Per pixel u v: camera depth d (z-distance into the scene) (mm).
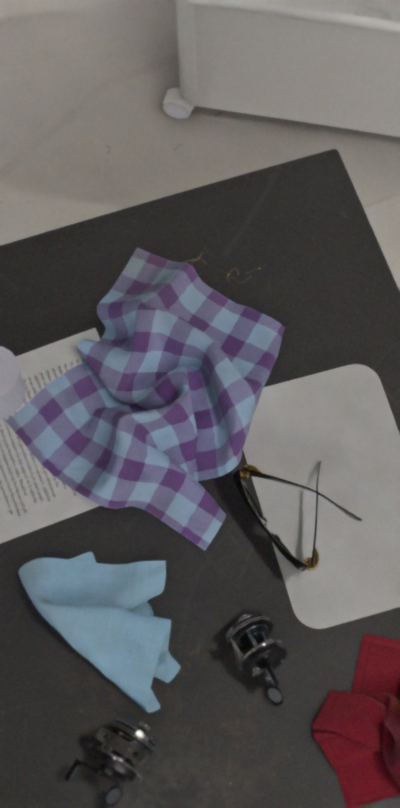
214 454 1753
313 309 1827
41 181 2787
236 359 1789
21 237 2741
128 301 1794
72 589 1690
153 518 1726
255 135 2822
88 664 1659
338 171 1903
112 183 2784
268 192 1892
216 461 1749
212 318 1821
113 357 1765
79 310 1830
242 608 1683
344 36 2502
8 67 2891
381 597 1684
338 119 2727
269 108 2735
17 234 2743
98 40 2913
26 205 2767
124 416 1706
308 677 1652
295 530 1716
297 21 2488
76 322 1823
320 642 1667
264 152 2807
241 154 2806
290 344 1809
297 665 1657
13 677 1654
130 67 2887
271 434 1762
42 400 1778
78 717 1636
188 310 1824
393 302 1830
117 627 1648
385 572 1696
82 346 1781
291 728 1629
